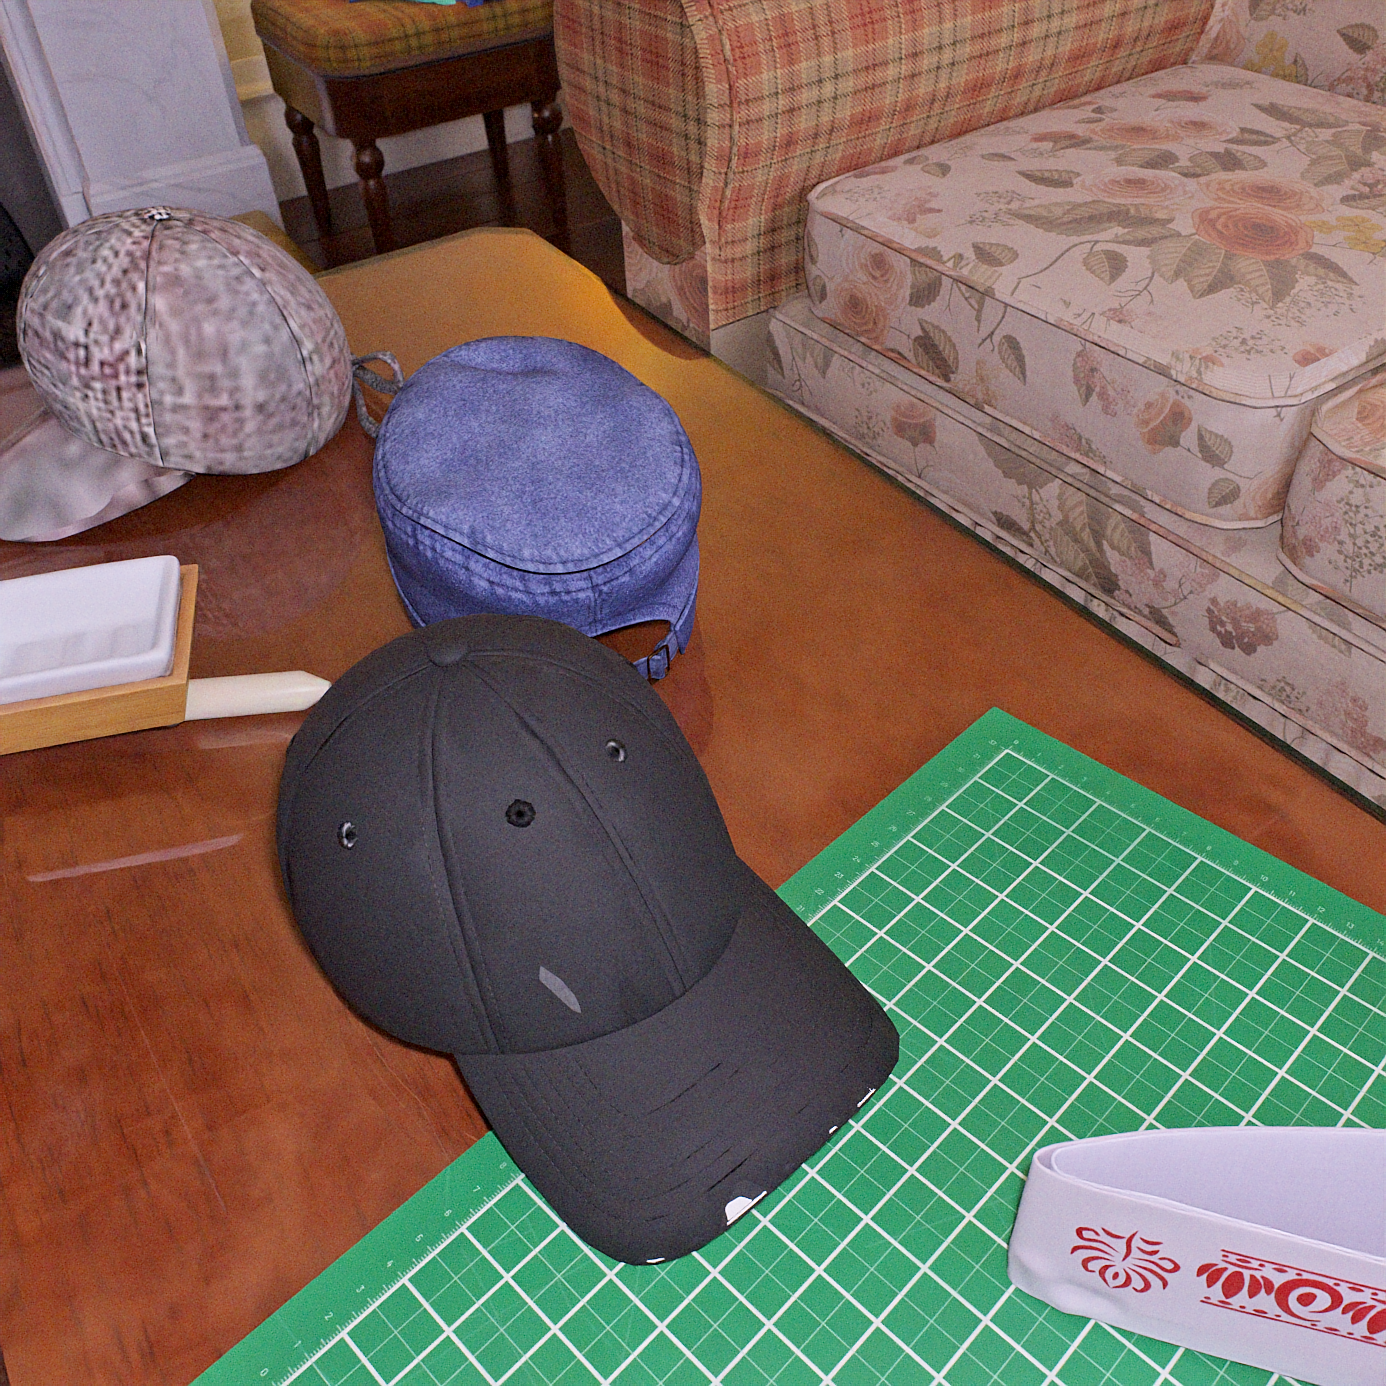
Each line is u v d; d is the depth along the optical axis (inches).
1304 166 45.92
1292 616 37.55
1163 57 56.79
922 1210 18.66
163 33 79.78
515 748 18.56
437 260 44.80
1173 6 54.69
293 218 93.88
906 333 46.32
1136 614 41.79
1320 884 22.59
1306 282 39.83
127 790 26.39
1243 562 38.75
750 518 32.35
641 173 50.62
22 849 25.33
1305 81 55.29
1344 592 35.97
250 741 27.28
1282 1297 15.68
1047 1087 19.99
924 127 51.19
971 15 49.01
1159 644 41.18
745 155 46.95
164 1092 21.17
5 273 85.20
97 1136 20.65
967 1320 17.50
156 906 24.09
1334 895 22.40
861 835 23.97
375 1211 19.48
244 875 24.54
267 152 94.06
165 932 23.62
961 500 47.37
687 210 49.20
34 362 32.21
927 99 50.06
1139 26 54.23
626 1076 18.65
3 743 25.47
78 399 32.02
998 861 23.34
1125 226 43.28
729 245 49.81
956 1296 17.74
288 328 33.09
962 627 28.81
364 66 75.93
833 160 49.71
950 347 44.64
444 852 18.28
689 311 52.01
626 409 27.05
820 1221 18.62
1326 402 35.96
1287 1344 16.23
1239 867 22.96
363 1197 19.65
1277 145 47.51
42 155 81.94
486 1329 17.75
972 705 26.94
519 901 18.26
